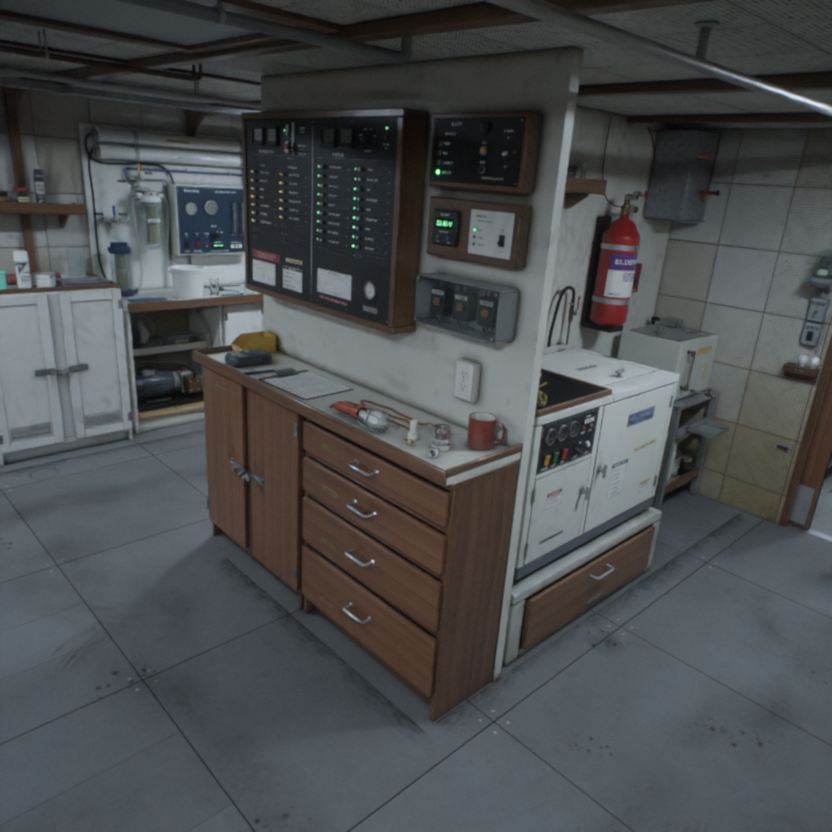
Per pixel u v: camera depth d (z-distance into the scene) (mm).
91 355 3766
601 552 2659
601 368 2759
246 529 2818
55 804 1781
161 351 4324
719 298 3593
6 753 1921
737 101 2435
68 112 3860
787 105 2458
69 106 3855
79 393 3776
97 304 3710
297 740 2027
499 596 2185
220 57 2024
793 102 1734
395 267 2126
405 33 1481
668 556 3194
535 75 1750
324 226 2363
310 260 2462
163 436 4164
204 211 4430
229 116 4501
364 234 2215
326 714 2130
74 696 2135
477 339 2068
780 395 3461
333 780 1903
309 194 2392
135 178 4150
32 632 2404
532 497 2240
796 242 3278
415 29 1439
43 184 3788
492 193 1922
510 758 2016
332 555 2346
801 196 3226
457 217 1963
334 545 2322
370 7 1413
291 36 1382
